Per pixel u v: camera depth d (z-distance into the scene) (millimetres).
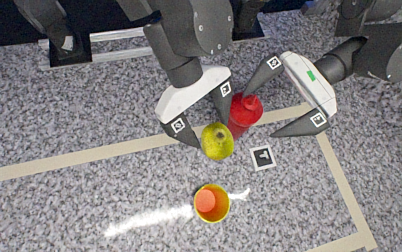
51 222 482
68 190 507
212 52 189
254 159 576
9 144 529
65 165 525
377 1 261
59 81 598
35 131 546
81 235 479
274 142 598
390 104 607
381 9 270
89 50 610
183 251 487
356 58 289
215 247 496
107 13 1680
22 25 1570
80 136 553
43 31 491
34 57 616
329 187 569
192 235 500
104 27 1633
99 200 506
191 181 541
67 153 535
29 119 555
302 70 321
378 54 260
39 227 477
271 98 645
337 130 629
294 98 652
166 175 540
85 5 1686
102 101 590
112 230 488
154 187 528
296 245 514
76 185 513
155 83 625
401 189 587
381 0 262
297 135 320
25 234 470
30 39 1537
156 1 180
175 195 526
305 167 582
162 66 248
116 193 515
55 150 535
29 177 509
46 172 516
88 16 1653
